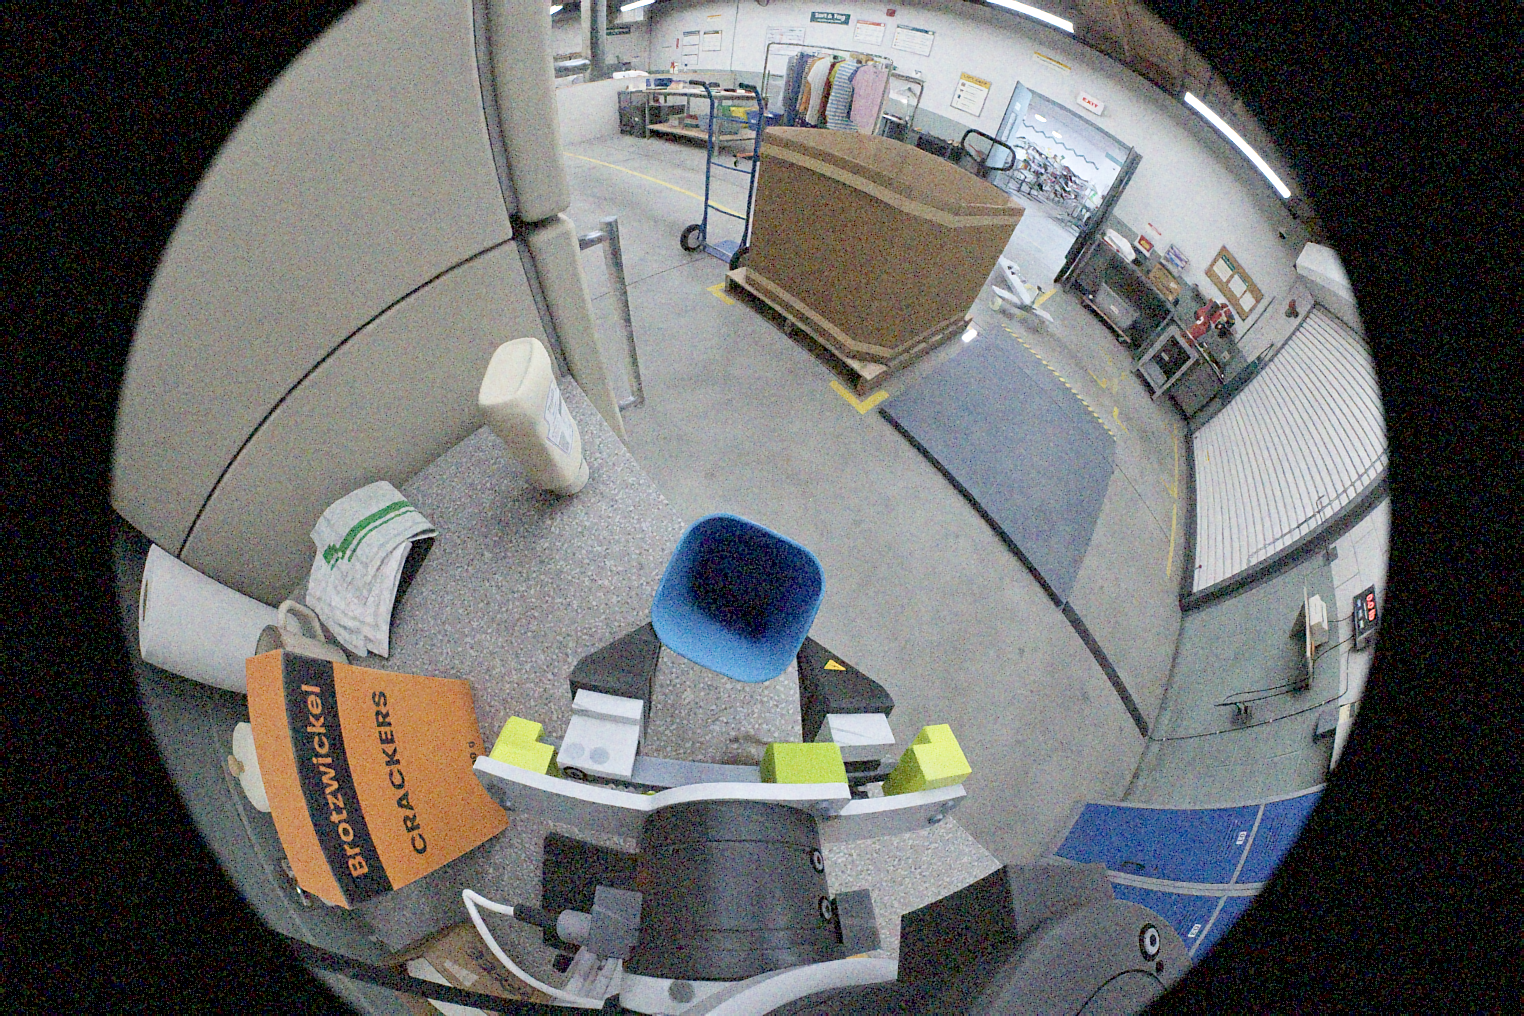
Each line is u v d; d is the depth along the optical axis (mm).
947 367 1785
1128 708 1079
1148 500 1684
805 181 1122
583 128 3821
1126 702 1090
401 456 314
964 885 196
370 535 235
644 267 1999
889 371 1657
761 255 1573
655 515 330
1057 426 1732
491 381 203
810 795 83
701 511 1331
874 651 1170
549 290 321
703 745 252
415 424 305
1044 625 1253
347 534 227
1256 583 760
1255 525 897
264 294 86
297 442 189
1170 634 1265
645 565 309
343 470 255
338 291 150
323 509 253
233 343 78
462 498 315
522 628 273
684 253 2106
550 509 321
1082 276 3005
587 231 2228
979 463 1515
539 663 263
